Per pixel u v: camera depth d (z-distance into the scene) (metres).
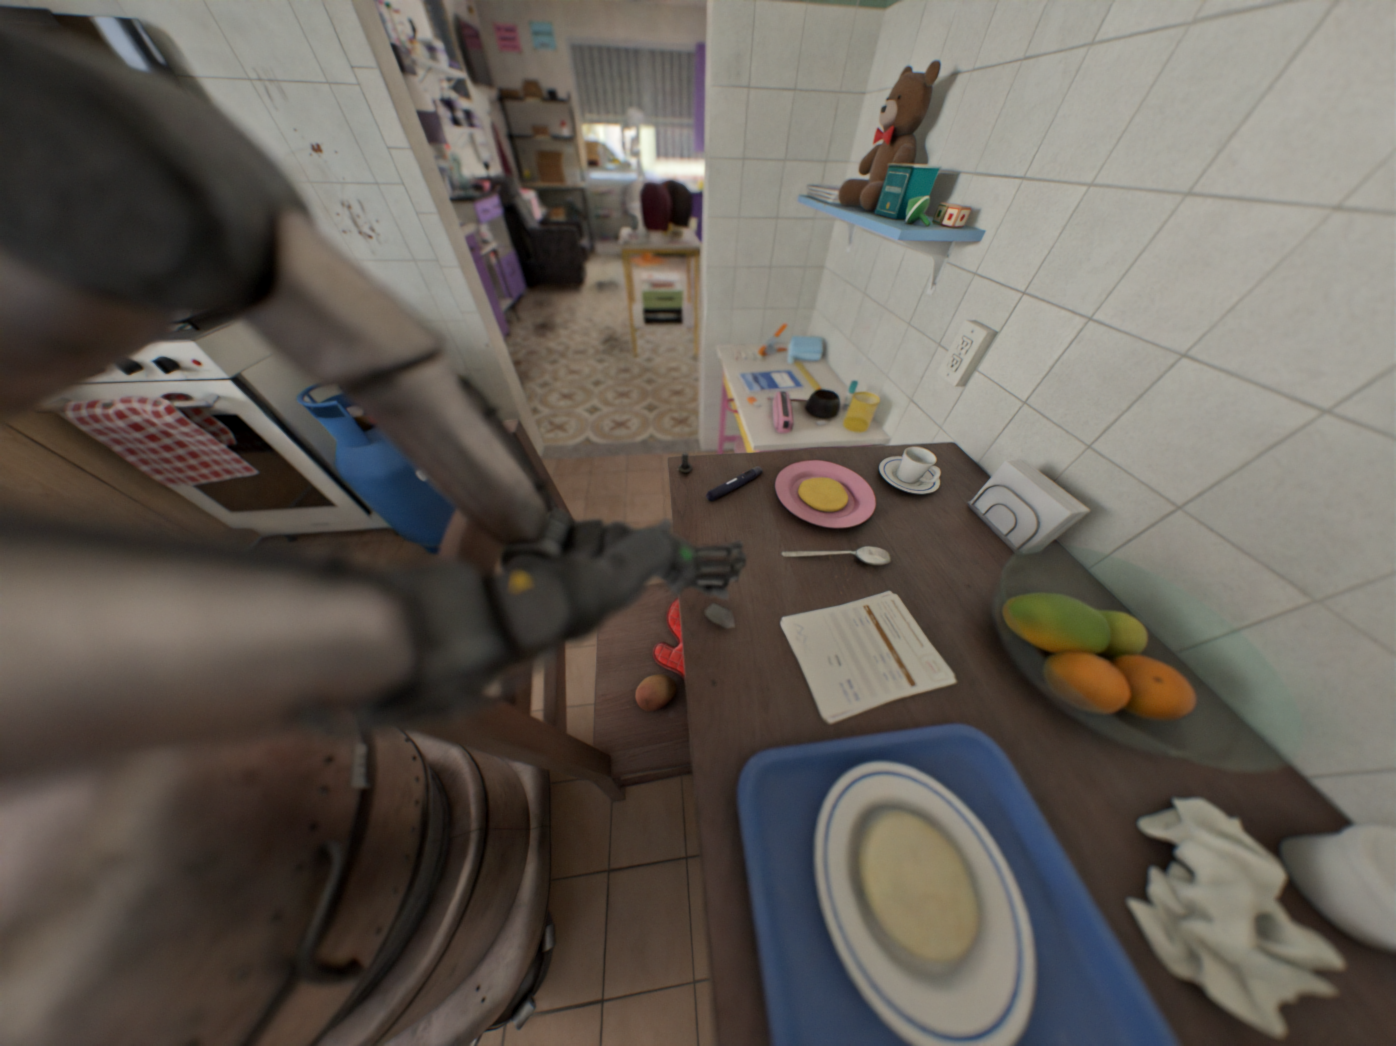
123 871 0.213
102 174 0.140
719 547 0.391
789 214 1.292
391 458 1.152
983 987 0.284
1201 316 0.455
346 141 1.041
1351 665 0.371
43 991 0.184
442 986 0.515
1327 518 0.378
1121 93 0.515
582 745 0.525
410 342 0.223
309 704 0.126
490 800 0.602
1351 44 0.347
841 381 1.348
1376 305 0.344
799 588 0.559
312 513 1.344
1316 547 0.386
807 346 1.427
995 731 0.427
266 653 0.106
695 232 5.388
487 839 0.560
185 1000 0.227
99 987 0.198
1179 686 0.397
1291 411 0.395
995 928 0.306
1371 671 0.360
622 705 0.705
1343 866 0.316
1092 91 0.548
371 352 0.212
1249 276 0.416
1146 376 0.510
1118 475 0.550
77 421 0.925
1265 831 0.369
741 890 0.330
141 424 0.963
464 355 1.515
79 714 0.079
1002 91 0.683
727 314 1.520
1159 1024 0.271
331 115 1.003
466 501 0.302
